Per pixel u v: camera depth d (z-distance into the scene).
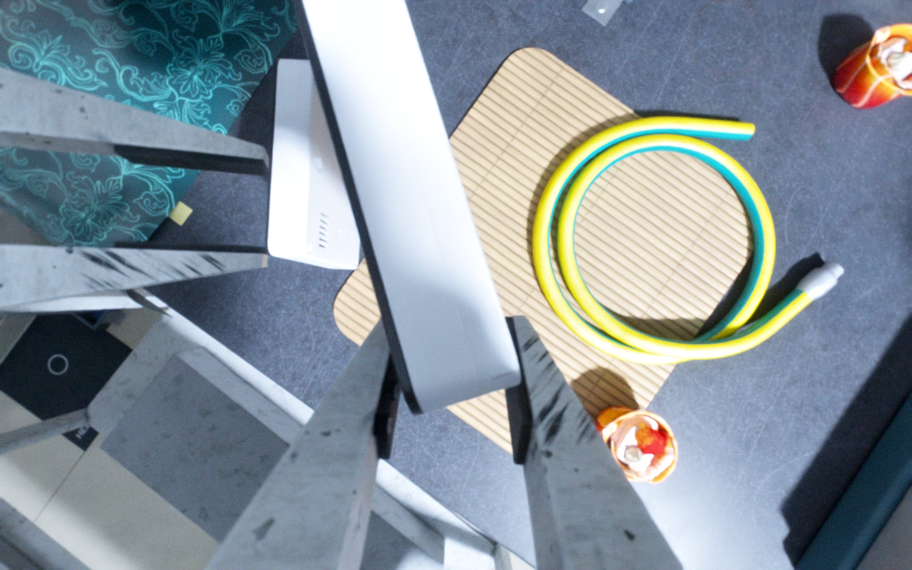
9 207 0.317
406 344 0.068
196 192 0.311
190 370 0.880
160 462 0.874
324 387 0.307
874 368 0.310
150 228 0.305
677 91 0.315
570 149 0.311
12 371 1.189
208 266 0.103
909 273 0.312
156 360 0.980
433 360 0.068
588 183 0.298
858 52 0.297
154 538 1.183
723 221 0.310
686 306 0.308
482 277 0.069
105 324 1.180
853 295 0.312
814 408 0.309
